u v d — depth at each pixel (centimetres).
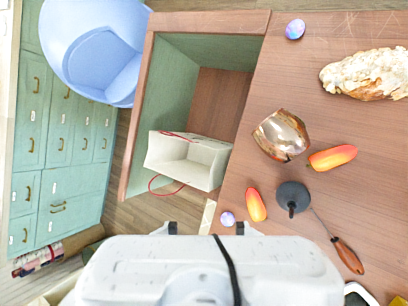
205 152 88.4
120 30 63.6
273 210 45.6
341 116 38.5
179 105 82.8
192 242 17.8
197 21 50.5
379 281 37.1
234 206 50.2
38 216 151.6
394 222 35.6
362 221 37.8
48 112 136.1
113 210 212.2
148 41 58.5
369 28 35.8
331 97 39.1
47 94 132.4
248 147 47.6
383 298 37.0
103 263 15.4
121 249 17.1
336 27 38.1
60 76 71.9
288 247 16.6
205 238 18.3
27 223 146.7
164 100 73.3
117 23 62.8
